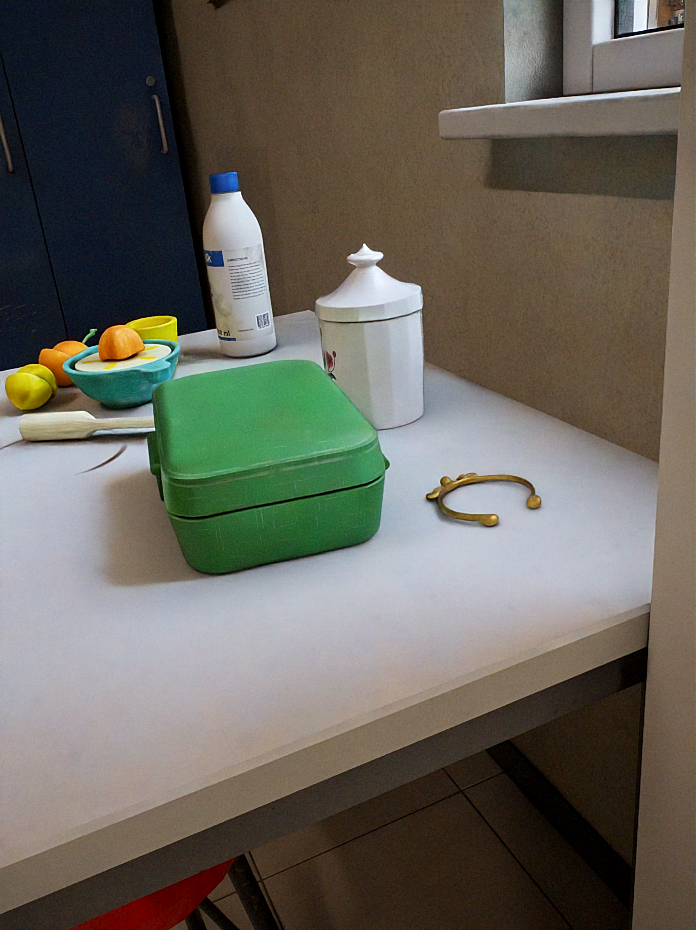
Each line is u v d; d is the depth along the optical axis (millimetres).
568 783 1151
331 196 1385
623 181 773
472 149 981
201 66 1852
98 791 349
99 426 737
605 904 1089
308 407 547
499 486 579
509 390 1038
